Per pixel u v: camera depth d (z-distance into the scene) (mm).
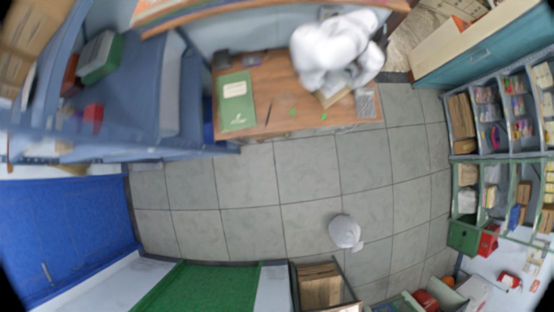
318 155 1677
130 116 477
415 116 1693
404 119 1692
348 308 844
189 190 1666
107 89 487
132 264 1284
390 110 1700
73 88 440
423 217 1611
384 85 1719
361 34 329
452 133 1574
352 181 1656
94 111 431
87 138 224
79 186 994
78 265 669
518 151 685
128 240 1498
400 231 1607
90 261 838
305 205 1646
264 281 1250
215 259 1612
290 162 1675
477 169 1258
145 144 424
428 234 1591
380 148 1674
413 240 1593
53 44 123
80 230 864
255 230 1634
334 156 1674
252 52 974
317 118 943
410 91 1713
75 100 490
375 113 929
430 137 1674
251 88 956
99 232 1104
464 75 1220
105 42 404
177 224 1641
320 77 423
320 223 1632
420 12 1806
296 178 1665
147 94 480
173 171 1680
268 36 873
